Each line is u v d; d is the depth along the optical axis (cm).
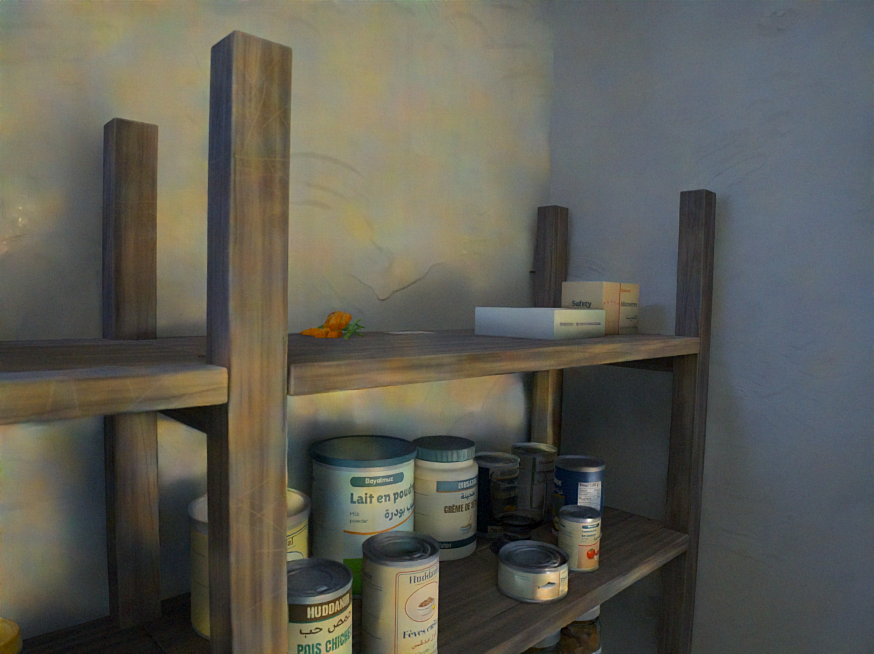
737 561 91.9
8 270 57.5
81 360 40.9
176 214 68.5
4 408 30.7
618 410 106.7
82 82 60.9
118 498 60.1
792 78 84.8
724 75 91.9
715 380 94.2
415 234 93.5
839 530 81.7
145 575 62.2
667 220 99.4
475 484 82.0
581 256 111.7
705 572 95.6
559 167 114.7
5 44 56.0
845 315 80.9
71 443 62.2
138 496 61.4
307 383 43.4
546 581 68.9
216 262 40.7
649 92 101.0
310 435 82.5
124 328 59.7
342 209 84.1
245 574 41.0
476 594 71.0
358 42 84.3
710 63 93.4
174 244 68.6
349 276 85.5
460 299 101.1
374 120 87.0
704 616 95.8
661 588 94.2
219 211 40.2
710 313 91.6
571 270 113.3
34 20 57.5
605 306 88.0
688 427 90.7
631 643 105.3
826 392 82.8
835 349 81.9
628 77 103.7
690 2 95.3
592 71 108.9
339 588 49.0
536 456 94.6
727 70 91.5
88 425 63.3
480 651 59.2
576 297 90.8
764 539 89.0
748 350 90.5
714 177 93.6
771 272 87.8
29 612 60.0
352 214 85.3
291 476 80.8
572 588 72.9
